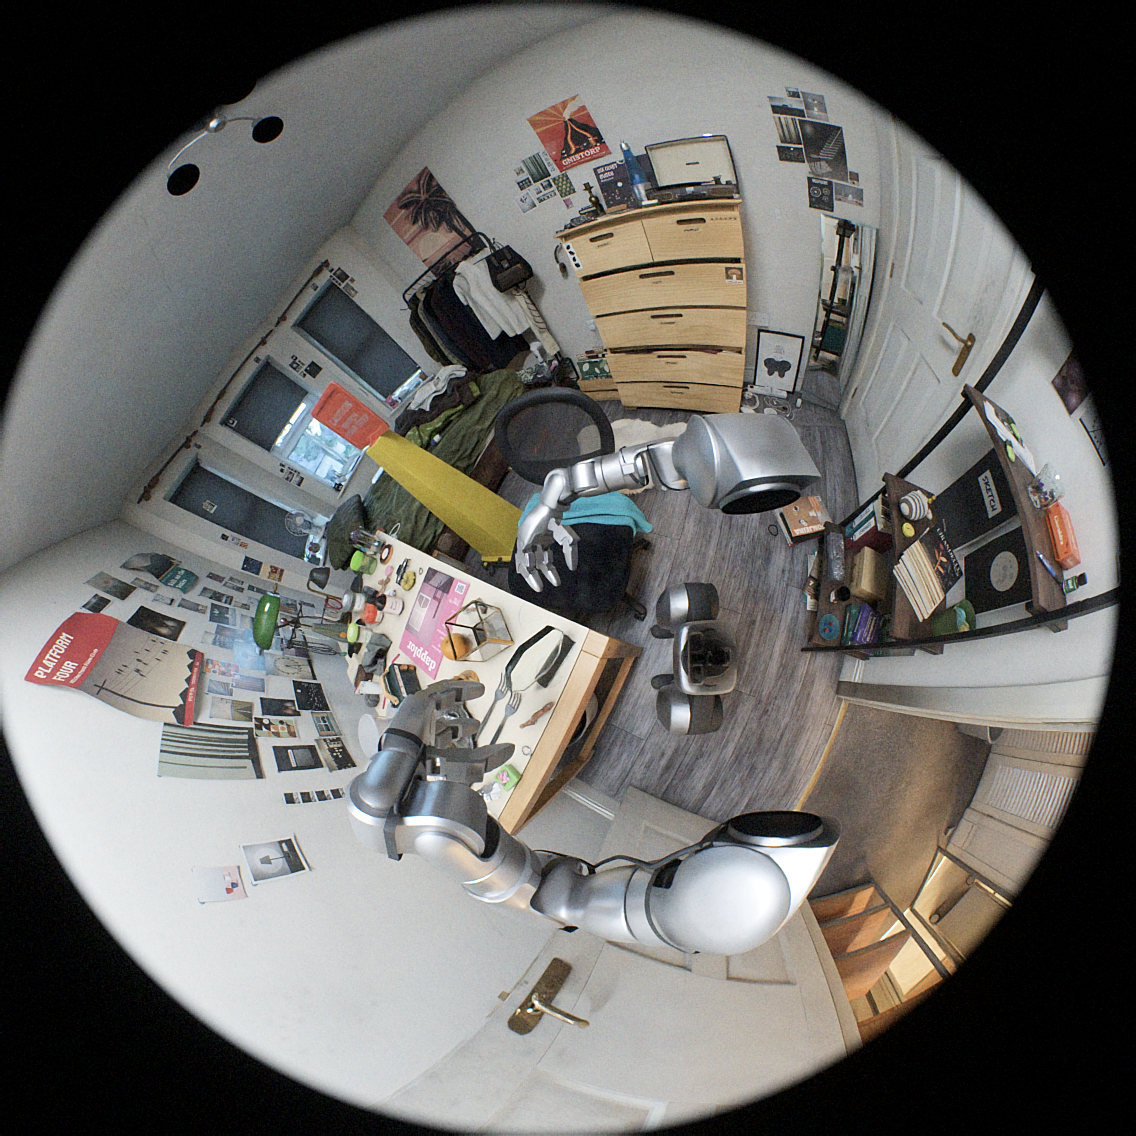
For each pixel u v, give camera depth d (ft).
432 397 5.026
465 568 5.785
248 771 0.865
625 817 2.172
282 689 2.031
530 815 1.669
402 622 2.527
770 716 2.470
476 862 0.324
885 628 1.446
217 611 2.044
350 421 2.116
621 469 1.103
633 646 2.665
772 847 0.169
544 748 1.483
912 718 1.108
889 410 1.345
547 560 1.609
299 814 0.912
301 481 5.626
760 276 1.841
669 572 3.825
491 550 4.607
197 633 1.431
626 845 1.690
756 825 0.248
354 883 0.671
